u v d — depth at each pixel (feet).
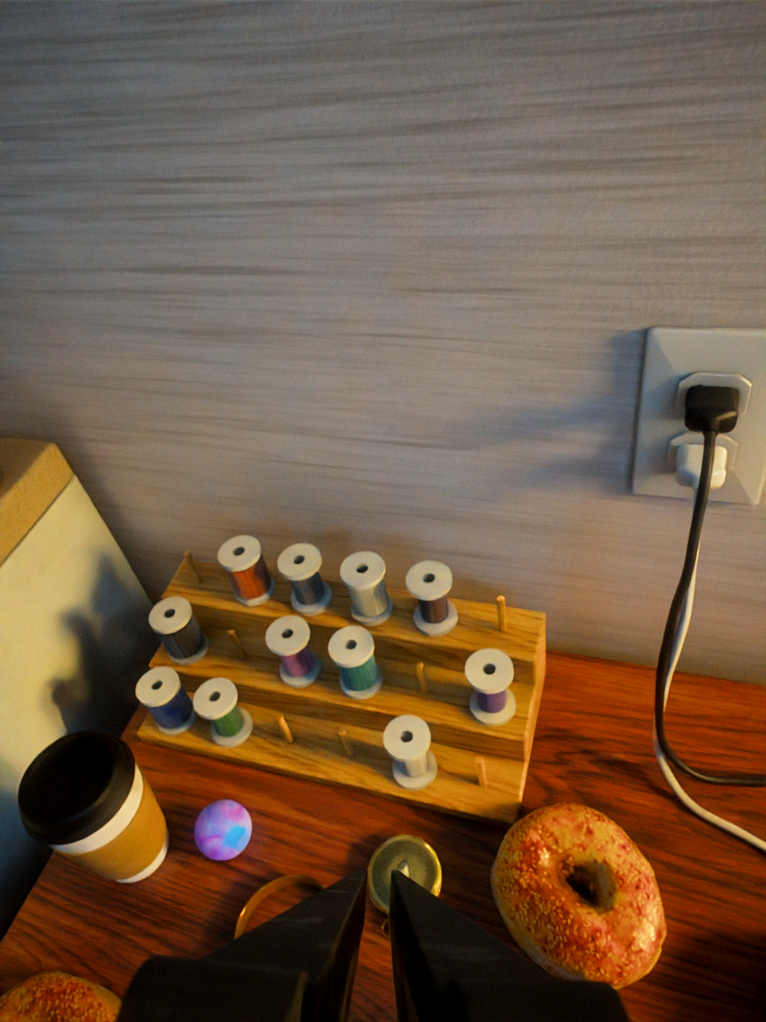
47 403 1.902
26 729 1.934
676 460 1.415
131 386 1.767
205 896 1.612
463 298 1.347
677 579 1.689
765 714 1.706
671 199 1.132
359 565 1.682
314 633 1.797
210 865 1.655
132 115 1.290
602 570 1.740
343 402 1.607
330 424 1.664
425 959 0.380
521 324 1.350
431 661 1.732
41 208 1.483
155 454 1.921
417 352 1.459
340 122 1.194
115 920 1.608
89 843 1.440
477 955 0.387
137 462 1.966
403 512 1.800
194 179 1.339
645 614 1.804
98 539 2.105
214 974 0.304
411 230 1.285
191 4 1.138
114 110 1.293
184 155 1.313
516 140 1.136
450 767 1.684
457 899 1.534
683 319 1.257
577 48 1.032
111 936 1.587
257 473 1.856
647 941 1.356
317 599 1.772
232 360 1.615
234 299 1.499
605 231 1.192
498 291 1.318
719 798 1.596
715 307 1.227
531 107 1.099
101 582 2.137
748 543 1.556
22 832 1.966
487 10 1.032
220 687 1.749
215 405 1.729
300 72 1.159
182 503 2.036
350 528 1.902
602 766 1.677
